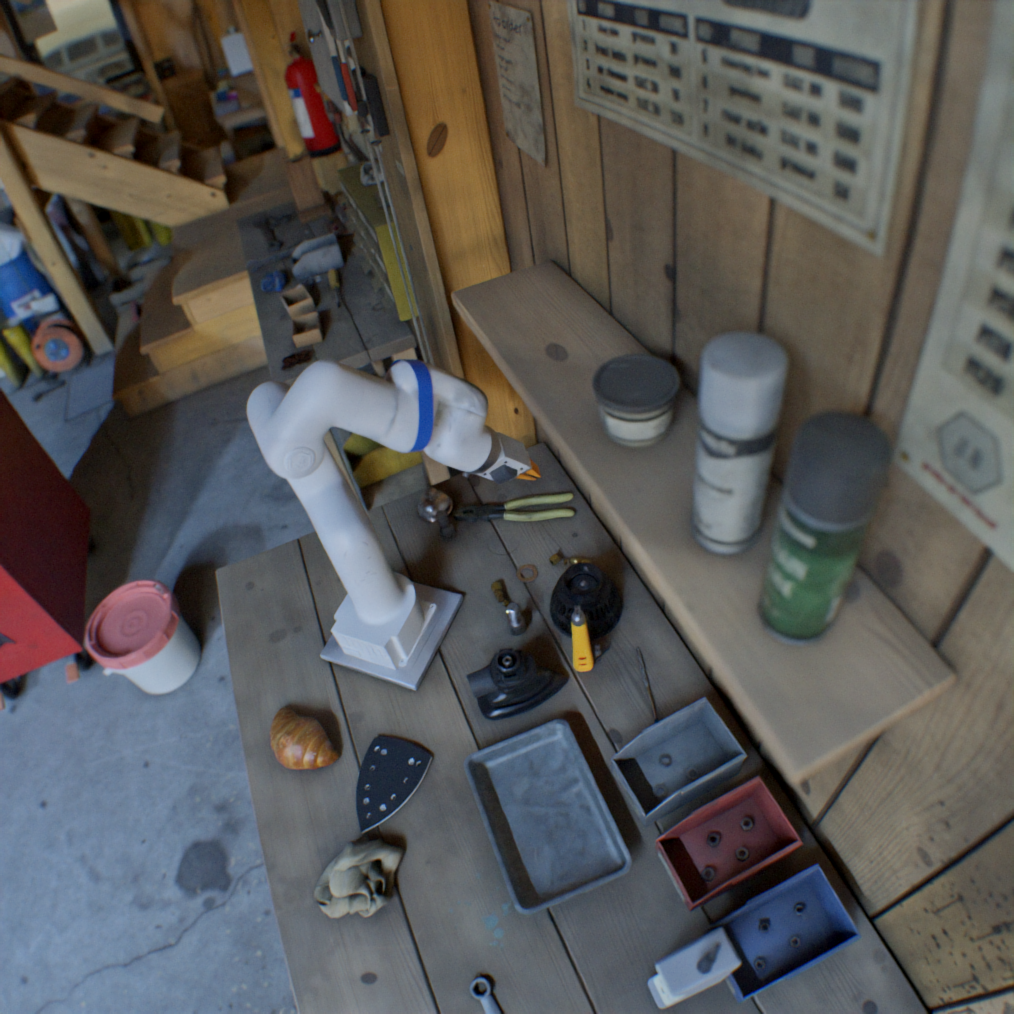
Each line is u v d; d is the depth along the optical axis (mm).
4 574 1892
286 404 851
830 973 753
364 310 1932
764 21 439
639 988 785
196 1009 1510
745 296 619
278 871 952
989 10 284
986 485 421
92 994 1541
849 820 779
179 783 1971
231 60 4209
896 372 472
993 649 465
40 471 2355
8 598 1950
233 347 3353
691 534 649
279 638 1248
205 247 3417
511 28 836
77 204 4137
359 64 1052
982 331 380
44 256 3393
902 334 452
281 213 2569
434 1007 801
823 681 527
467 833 961
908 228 410
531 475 1183
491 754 1017
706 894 850
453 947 853
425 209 1096
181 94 5761
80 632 2228
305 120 2543
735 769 936
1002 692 467
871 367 496
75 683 2276
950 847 586
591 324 910
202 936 1645
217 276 3135
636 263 800
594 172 806
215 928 1658
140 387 3261
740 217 577
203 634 2356
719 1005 753
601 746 1025
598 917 855
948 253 386
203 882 1750
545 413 799
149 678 2123
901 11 333
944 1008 667
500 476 1094
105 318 4244
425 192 1107
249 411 924
